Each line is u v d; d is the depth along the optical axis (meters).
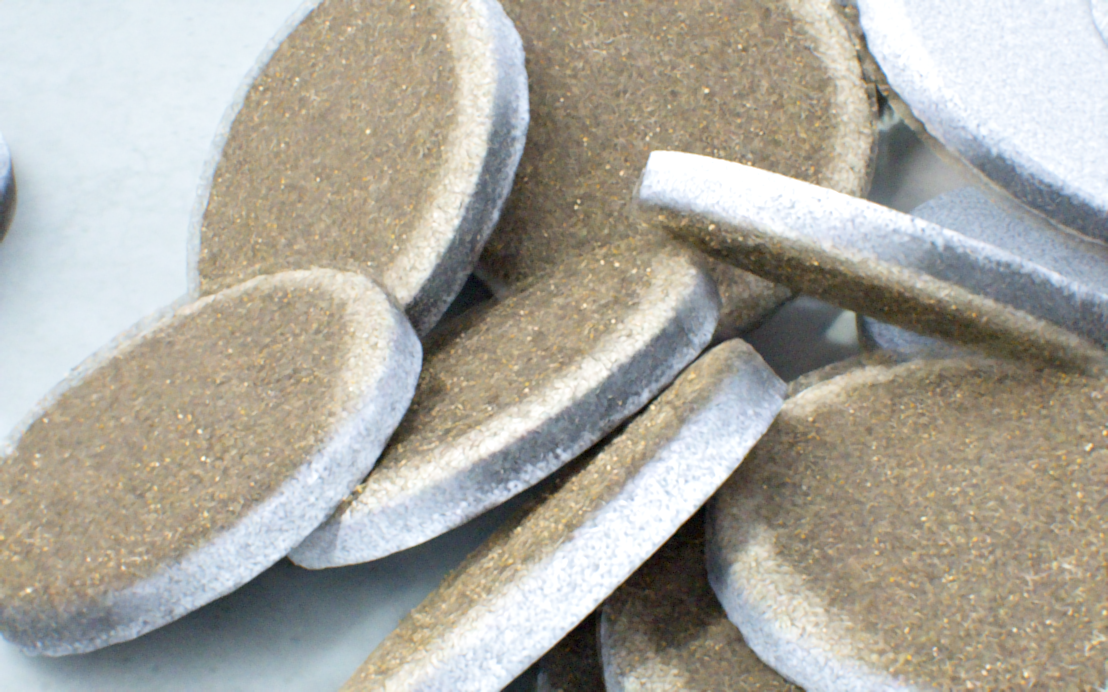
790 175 0.819
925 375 0.702
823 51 0.827
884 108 0.966
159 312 0.866
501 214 0.815
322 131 0.822
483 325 0.786
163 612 0.679
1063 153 0.802
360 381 0.699
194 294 0.874
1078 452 0.673
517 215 0.814
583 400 0.675
